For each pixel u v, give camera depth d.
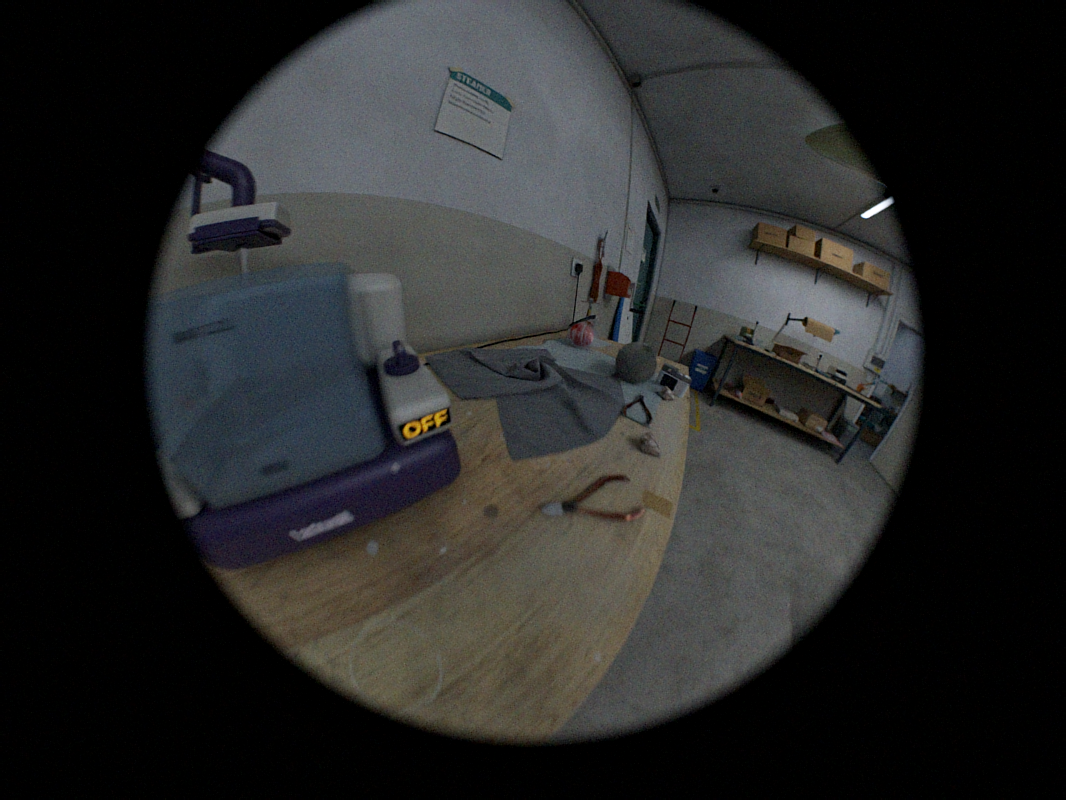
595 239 0.859
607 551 0.107
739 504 0.632
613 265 1.111
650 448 0.213
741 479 0.799
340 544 0.068
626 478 0.181
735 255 1.602
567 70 0.285
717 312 1.990
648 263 2.163
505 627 0.052
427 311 0.426
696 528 0.588
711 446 1.169
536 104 0.330
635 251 1.363
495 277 0.538
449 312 0.472
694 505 0.721
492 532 0.120
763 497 0.603
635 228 1.230
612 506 0.149
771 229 1.014
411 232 0.324
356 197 0.209
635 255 1.389
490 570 0.090
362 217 0.237
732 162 0.775
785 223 0.929
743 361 1.817
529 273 0.630
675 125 0.722
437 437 0.131
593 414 0.294
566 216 0.652
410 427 0.108
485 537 0.115
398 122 0.174
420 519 0.116
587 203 0.713
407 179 0.261
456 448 0.142
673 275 2.326
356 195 0.207
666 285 2.442
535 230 0.575
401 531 0.100
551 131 0.422
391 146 0.198
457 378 0.352
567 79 0.315
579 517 0.139
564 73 0.290
